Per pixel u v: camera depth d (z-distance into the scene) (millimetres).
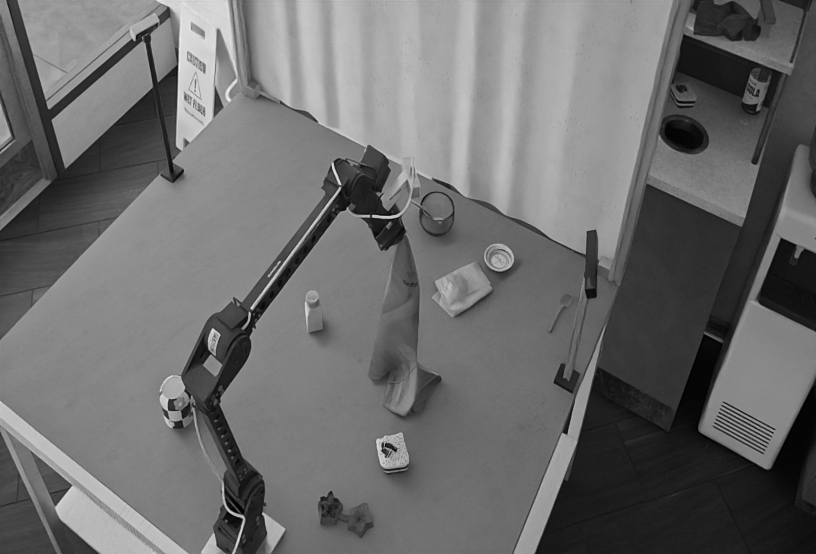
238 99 2941
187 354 2250
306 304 2259
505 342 2297
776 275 2754
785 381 2822
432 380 2211
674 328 2905
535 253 2508
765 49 2453
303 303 2369
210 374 1531
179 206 2602
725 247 2616
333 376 2215
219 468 2038
